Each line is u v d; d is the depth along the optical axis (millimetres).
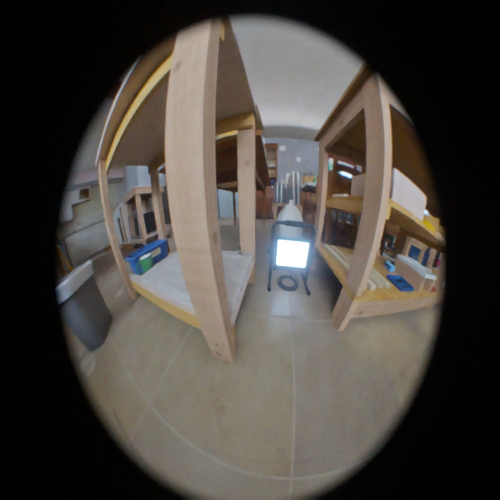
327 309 461
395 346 174
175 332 374
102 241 1518
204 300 206
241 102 258
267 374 276
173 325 400
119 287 546
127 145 212
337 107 203
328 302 498
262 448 116
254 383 255
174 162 115
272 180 3094
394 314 289
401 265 304
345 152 433
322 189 559
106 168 182
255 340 378
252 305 528
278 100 1248
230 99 238
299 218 1144
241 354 334
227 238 1531
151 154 398
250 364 305
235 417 178
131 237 1352
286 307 506
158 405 149
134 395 132
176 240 167
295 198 1444
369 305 280
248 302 545
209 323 236
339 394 174
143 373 201
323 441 96
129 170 943
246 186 471
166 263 515
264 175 1271
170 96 68
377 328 286
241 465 84
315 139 501
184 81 58
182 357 297
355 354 250
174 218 152
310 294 566
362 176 263
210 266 169
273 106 1427
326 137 392
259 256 1002
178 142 102
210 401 204
